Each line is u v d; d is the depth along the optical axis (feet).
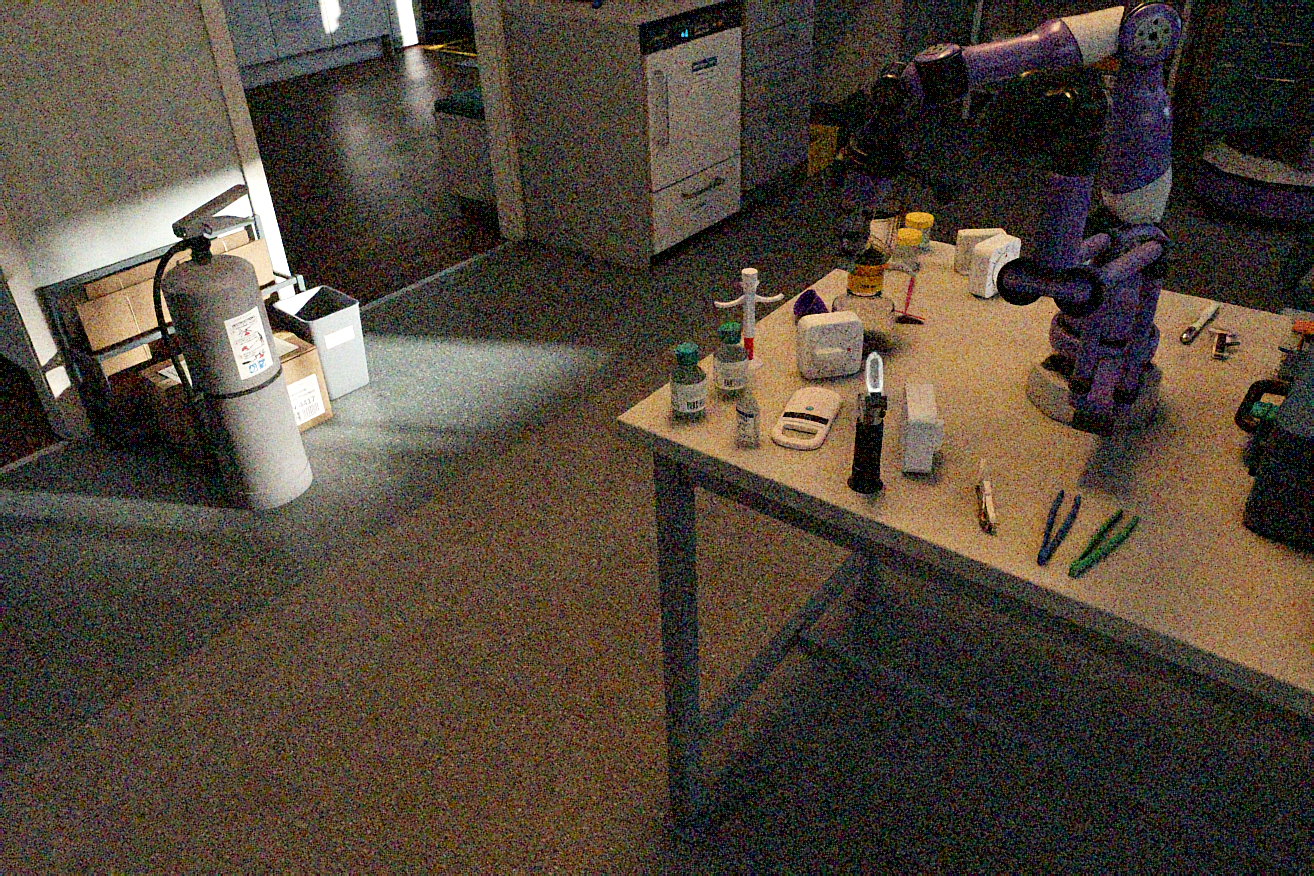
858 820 5.334
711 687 6.189
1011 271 2.542
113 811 5.596
